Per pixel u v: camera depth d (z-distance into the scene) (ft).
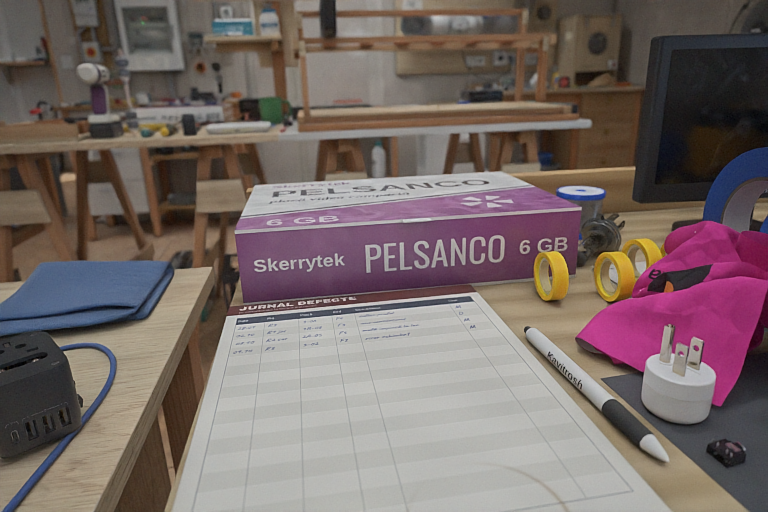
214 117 6.539
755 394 0.999
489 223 1.507
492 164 11.958
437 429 0.898
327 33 5.328
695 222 2.008
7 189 5.207
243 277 1.444
